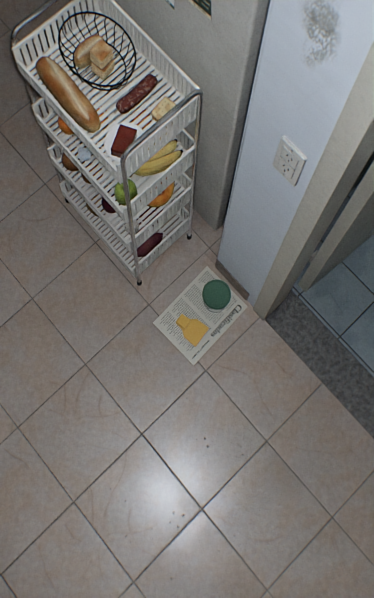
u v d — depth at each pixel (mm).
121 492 2087
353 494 2083
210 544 2040
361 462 2111
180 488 2089
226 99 1560
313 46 1064
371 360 2209
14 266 2315
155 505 2074
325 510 2069
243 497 2081
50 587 2006
